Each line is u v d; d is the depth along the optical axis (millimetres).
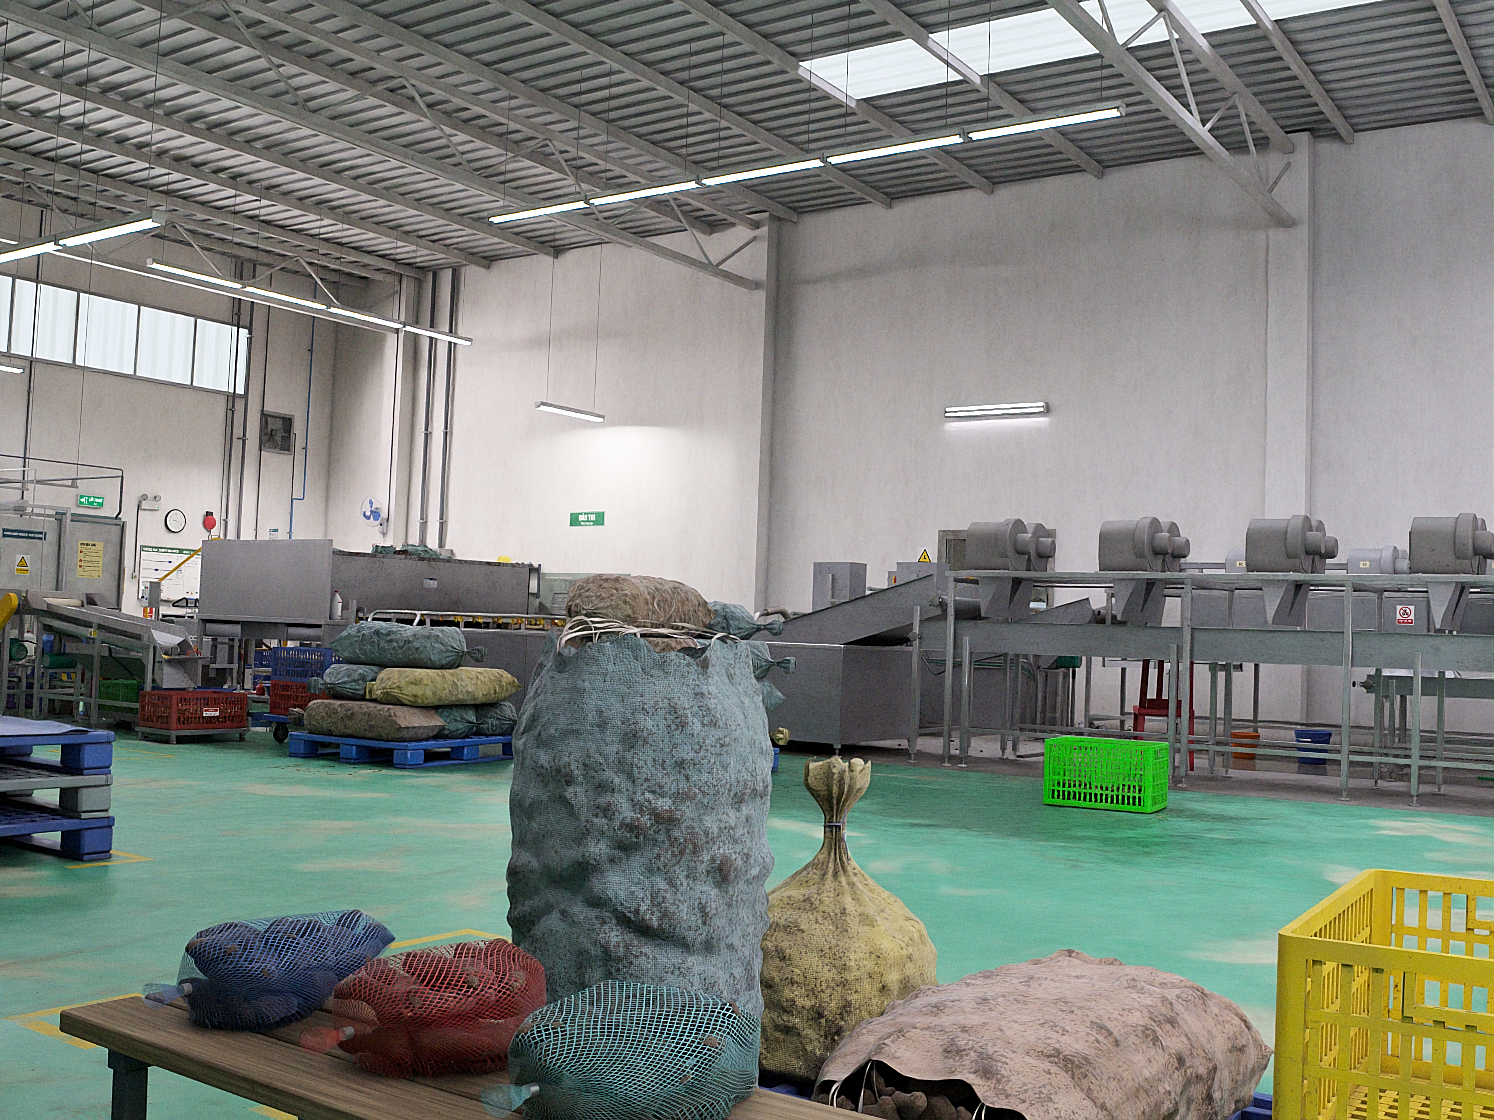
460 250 20298
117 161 16728
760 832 2066
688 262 16697
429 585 15513
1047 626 10018
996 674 13244
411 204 17848
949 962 4054
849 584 12195
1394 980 2046
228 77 13980
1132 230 15431
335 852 5524
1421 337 13735
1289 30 12000
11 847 5280
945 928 4530
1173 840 6755
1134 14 11707
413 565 15384
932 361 16692
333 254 20701
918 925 2500
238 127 15442
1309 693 14128
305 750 9121
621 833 1935
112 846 5417
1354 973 1954
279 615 11871
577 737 1974
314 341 22260
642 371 19087
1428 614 12220
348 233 19665
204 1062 1477
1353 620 11662
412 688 8856
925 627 10546
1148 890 5351
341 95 14304
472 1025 1446
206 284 18745
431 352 21265
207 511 20667
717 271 17165
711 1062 1324
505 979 1483
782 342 17872
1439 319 13651
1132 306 15384
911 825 6990
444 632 9185
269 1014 1581
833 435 17380
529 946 2011
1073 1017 1942
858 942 2410
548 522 19853
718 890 1979
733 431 18206
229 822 6181
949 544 16987
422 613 13809
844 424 17303
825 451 17429
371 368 22081
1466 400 13477
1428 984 3934
